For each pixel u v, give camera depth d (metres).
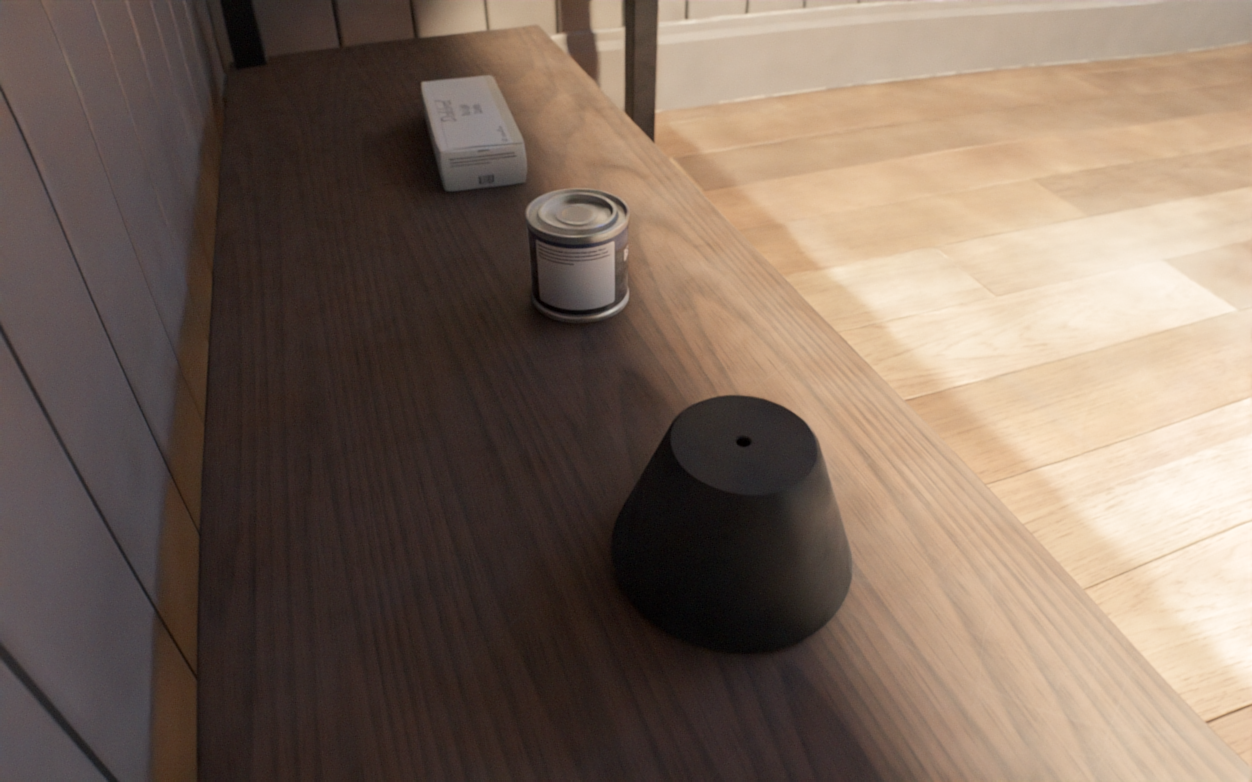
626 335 0.584
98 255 0.446
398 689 0.371
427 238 0.694
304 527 0.446
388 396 0.532
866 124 1.405
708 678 0.376
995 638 0.391
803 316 0.603
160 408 0.511
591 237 0.554
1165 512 0.715
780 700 0.367
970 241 1.092
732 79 1.464
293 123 0.894
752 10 1.416
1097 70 1.665
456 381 0.544
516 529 0.444
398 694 0.370
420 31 1.255
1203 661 0.598
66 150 0.422
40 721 0.269
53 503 0.320
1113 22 1.672
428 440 0.499
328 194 0.758
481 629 0.396
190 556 0.505
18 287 0.329
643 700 0.367
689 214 0.727
